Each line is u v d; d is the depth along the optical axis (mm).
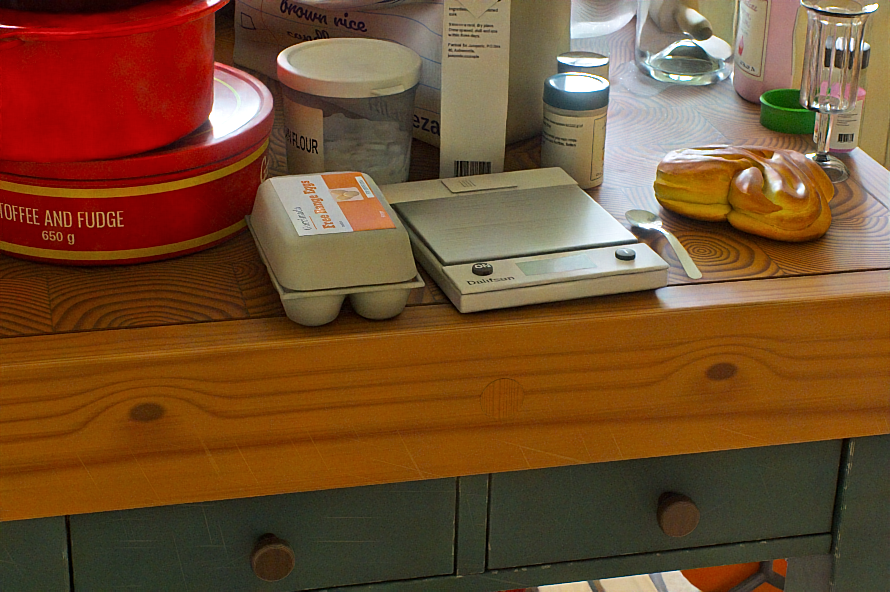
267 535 1443
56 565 1404
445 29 1553
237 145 1461
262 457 1370
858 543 1576
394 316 1374
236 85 1577
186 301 1393
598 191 1621
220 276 1437
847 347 1452
